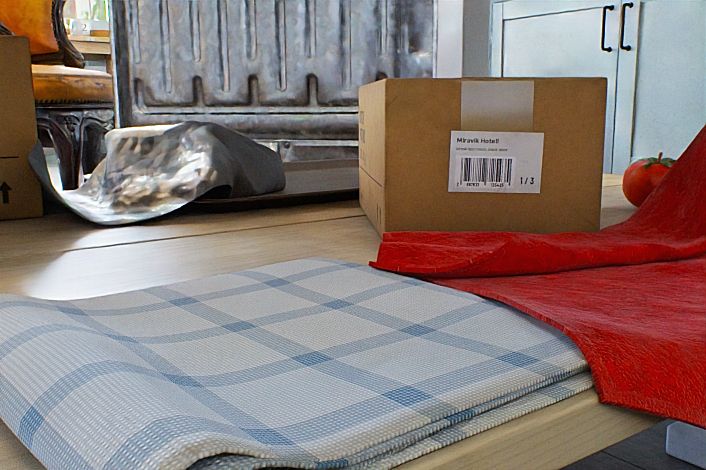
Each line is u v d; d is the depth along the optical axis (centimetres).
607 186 83.2
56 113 166.3
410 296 32.7
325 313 30.9
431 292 33.4
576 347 25.9
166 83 159.6
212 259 44.8
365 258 44.7
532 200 48.7
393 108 47.0
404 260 40.3
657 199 48.1
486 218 48.7
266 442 17.9
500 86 47.3
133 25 160.0
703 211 43.6
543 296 34.7
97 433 17.2
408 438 19.3
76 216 62.8
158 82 159.4
